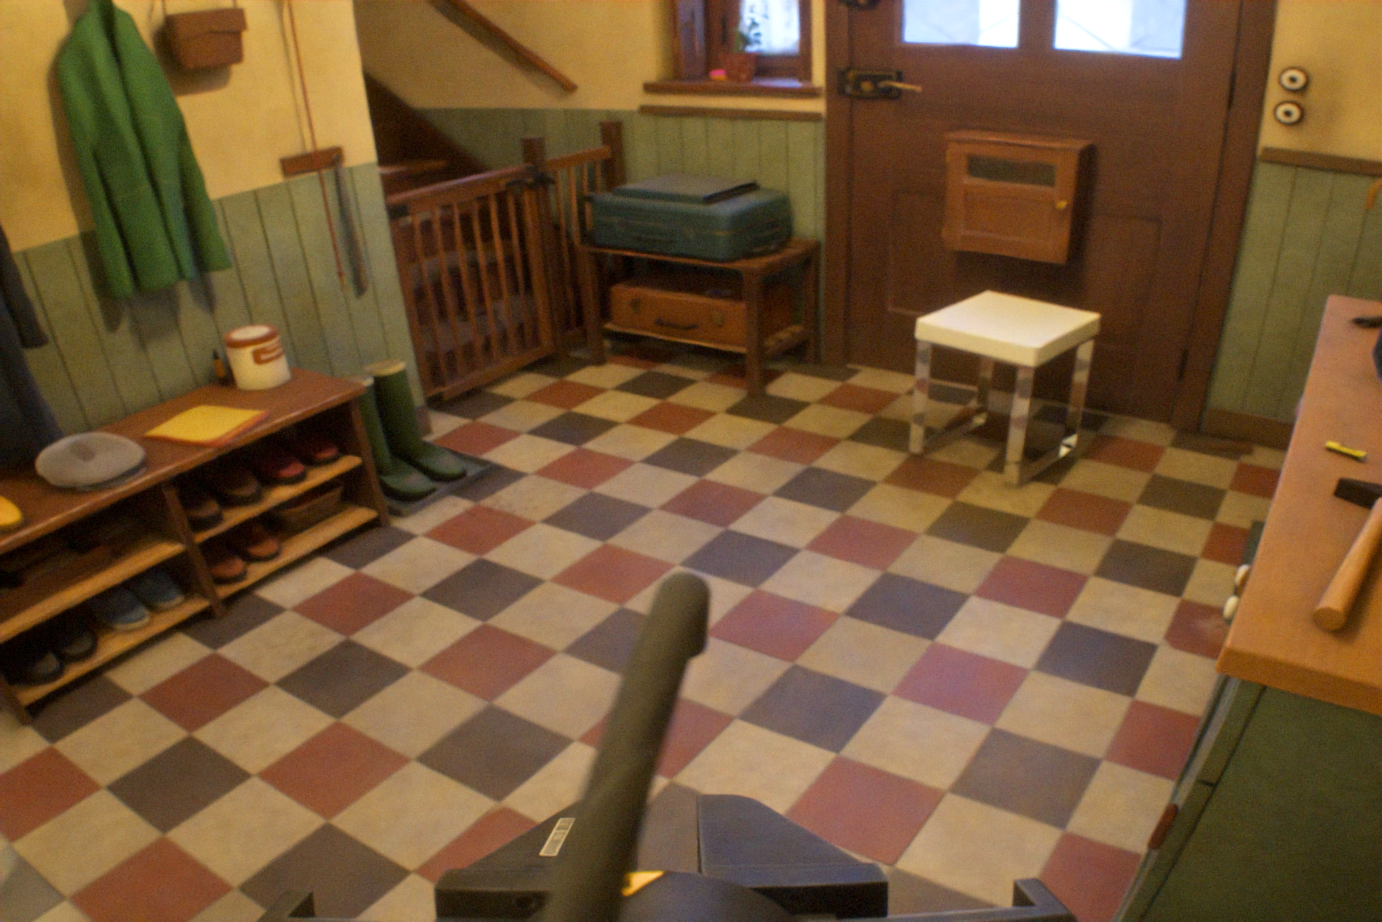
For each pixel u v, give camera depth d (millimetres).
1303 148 2249
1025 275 2857
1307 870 767
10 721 1785
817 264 3187
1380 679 642
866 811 1568
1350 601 701
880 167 2920
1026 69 2529
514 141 3616
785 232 3108
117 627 1979
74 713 1815
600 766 91
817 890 180
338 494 2402
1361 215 2253
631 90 3232
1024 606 2072
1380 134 2127
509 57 3419
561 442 2893
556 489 2629
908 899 1395
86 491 1808
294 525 2334
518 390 3263
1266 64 2179
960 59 2611
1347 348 1246
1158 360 2765
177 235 1990
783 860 210
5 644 1882
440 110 3728
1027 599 2095
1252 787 758
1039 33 2456
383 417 2666
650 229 2991
